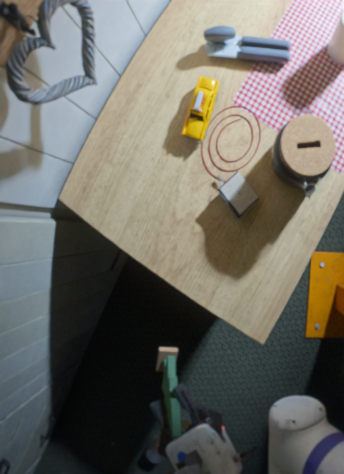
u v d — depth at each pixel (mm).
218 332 1343
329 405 1317
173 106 625
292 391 1324
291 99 620
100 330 1351
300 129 492
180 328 1346
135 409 1331
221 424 427
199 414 434
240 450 1314
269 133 619
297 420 422
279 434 422
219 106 623
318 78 621
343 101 618
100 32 501
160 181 618
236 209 572
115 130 625
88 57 402
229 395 1329
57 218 686
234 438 1318
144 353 1344
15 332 644
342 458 332
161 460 1214
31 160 496
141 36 633
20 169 476
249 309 605
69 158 614
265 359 1334
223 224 613
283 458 407
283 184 614
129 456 1319
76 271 872
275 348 1335
